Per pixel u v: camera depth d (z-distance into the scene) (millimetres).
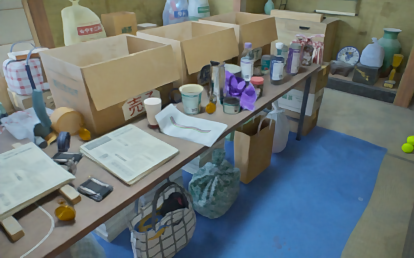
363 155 1862
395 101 2520
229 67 1411
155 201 990
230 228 1347
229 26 1575
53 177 771
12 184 747
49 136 999
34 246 629
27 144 911
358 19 3036
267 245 1266
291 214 1421
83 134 985
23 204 695
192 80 1362
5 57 2135
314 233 1320
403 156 1858
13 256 607
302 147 1941
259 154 1591
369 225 1367
